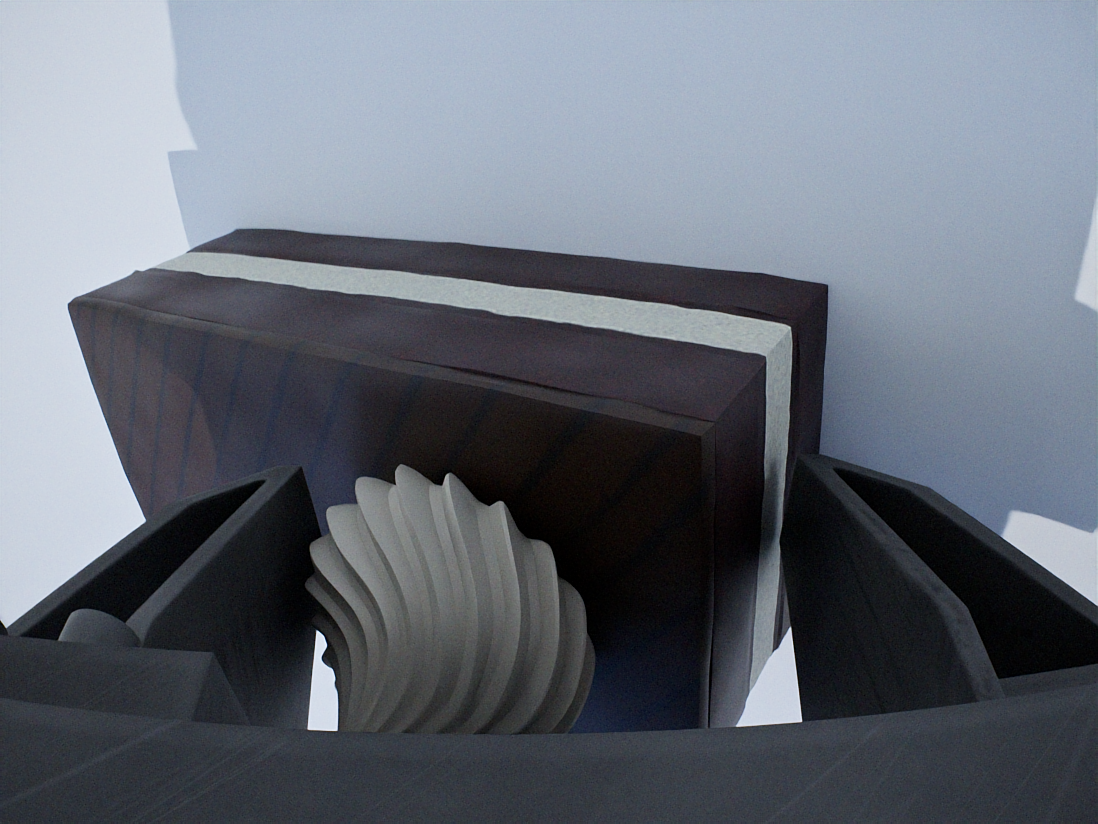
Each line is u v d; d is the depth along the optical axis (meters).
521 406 0.080
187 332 0.110
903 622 0.061
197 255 0.145
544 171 0.115
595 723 0.098
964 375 0.094
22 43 0.182
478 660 0.074
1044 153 0.077
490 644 0.075
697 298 0.097
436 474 0.092
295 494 0.090
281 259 0.134
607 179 0.110
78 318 0.130
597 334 0.091
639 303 0.098
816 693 0.083
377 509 0.082
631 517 0.079
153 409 0.127
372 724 0.074
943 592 0.057
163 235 0.179
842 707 0.074
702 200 0.104
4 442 0.343
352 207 0.140
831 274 0.099
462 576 0.076
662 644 0.085
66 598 0.069
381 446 0.096
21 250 0.234
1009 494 0.097
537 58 0.107
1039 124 0.076
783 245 0.100
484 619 0.075
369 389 0.092
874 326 0.098
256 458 0.114
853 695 0.072
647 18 0.096
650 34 0.097
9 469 0.359
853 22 0.083
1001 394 0.092
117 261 0.197
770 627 0.108
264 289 0.120
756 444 0.083
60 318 0.236
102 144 0.178
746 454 0.081
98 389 0.137
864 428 0.105
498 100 0.114
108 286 0.134
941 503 0.077
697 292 0.099
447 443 0.089
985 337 0.091
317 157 0.139
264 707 0.076
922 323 0.095
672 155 0.103
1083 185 0.076
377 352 0.093
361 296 0.111
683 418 0.073
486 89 0.114
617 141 0.106
